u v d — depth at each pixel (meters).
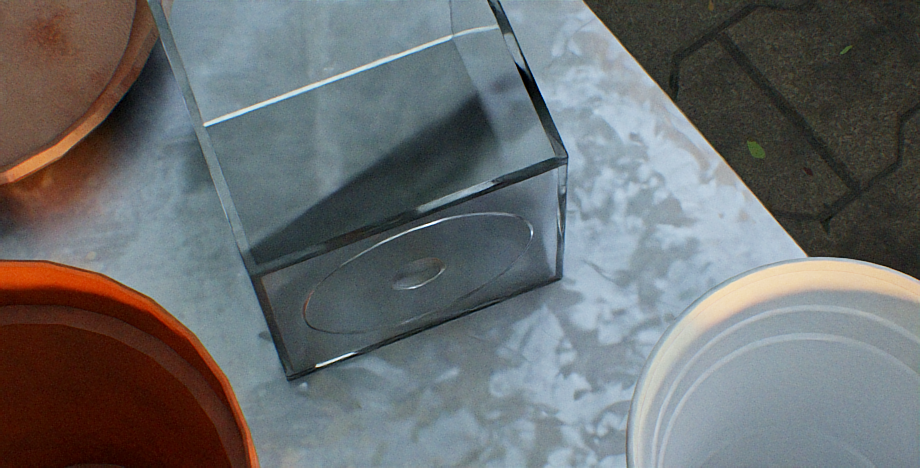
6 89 0.536
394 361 0.511
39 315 0.440
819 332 0.423
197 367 0.431
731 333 0.413
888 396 0.435
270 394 0.509
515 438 0.503
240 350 0.513
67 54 0.539
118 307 0.430
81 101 0.534
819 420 0.464
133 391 0.458
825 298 0.411
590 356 0.510
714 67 1.497
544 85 0.539
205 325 0.516
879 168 1.463
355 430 0.505
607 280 0.518
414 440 0.503
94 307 0.436
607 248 0.521
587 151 0.531
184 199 0.529
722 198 0.526
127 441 0.485
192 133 0.536
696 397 0.426
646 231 0.523
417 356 0.512
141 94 0.541
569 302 0.516
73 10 0.544
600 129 0.534
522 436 0.503
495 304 0.516
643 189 0.527
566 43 0.543
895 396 0.433
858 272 0.403
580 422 0.504
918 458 0.440
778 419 0.466
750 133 1.477
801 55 1.498
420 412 0.506
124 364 0.447
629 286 0.517
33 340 0.446
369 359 0.512
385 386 0.509
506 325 0.514
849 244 1.442
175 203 0.529
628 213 0.525
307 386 0.509
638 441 0.392
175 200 0.529
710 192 0.526
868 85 1.488
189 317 0.517
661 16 1.513
